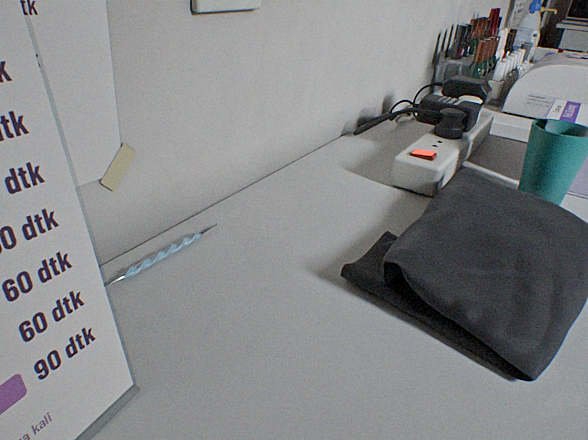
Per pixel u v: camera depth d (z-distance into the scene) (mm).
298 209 465
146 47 336
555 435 253
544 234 397
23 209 189
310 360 289
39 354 203
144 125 357
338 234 427
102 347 234
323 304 338
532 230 400
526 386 283
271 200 479
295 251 397
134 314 315
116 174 347
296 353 294
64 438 220
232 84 431
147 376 270
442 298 308
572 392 281
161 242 396
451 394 273
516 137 790
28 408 201
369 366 288
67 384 218
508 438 250
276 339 304
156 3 331
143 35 330
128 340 294
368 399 266
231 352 291
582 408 271
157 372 273
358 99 690
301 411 256
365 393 270
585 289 355
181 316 317
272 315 324
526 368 280
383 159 603
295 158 581
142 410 250
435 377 284
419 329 321
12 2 175
